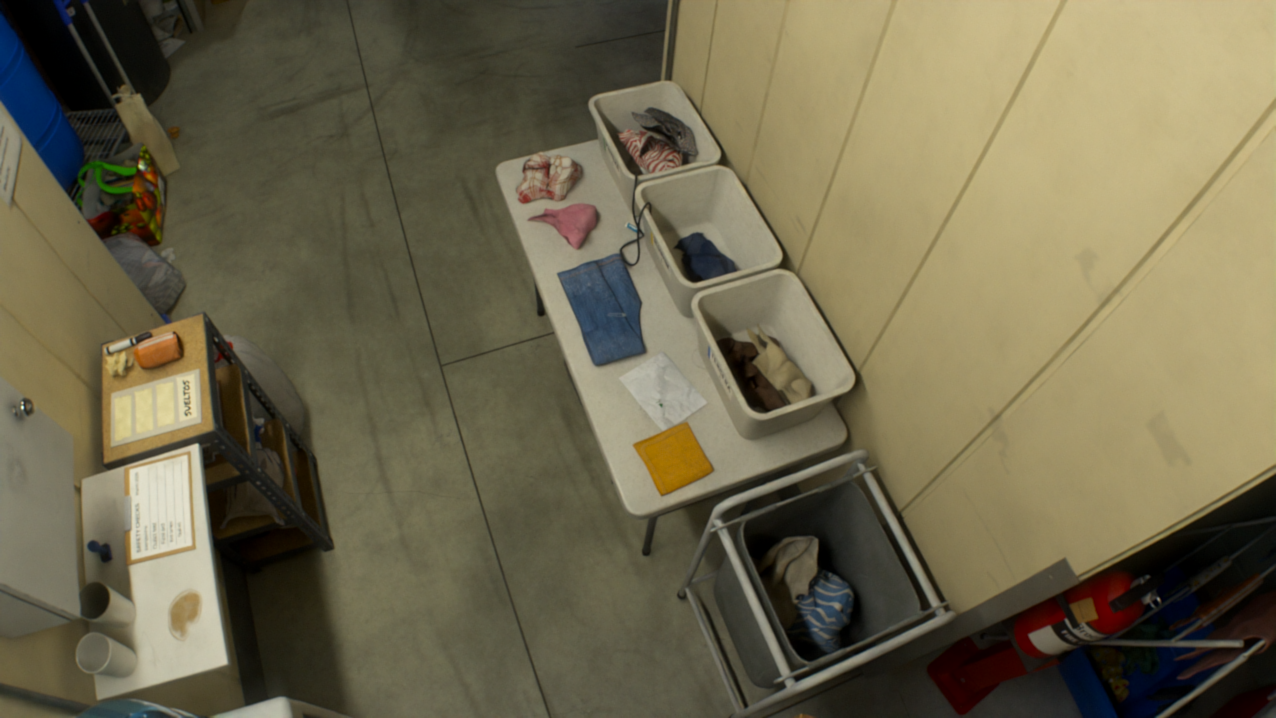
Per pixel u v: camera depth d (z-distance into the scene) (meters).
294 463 2.441
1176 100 0.810
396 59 3.676
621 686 2.235
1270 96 0.688
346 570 2.367
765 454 1.853
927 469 1.630
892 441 1.746
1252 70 0.699
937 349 1.472
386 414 2.664
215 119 3.416
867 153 1.502
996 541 1.446
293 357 2.762
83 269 1.749
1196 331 0.881
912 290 1.511
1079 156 0.991
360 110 3.470
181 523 1.430
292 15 3.864
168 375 1.673
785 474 2.464
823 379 1.858
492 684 2.216
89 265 1.791
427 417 2.667
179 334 1.733
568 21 3.892
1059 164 1.033
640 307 2.051
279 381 2.380
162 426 1.602
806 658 2.070
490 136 3.407
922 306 1.480
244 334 2.802
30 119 2.592
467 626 2.303
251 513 2.081
